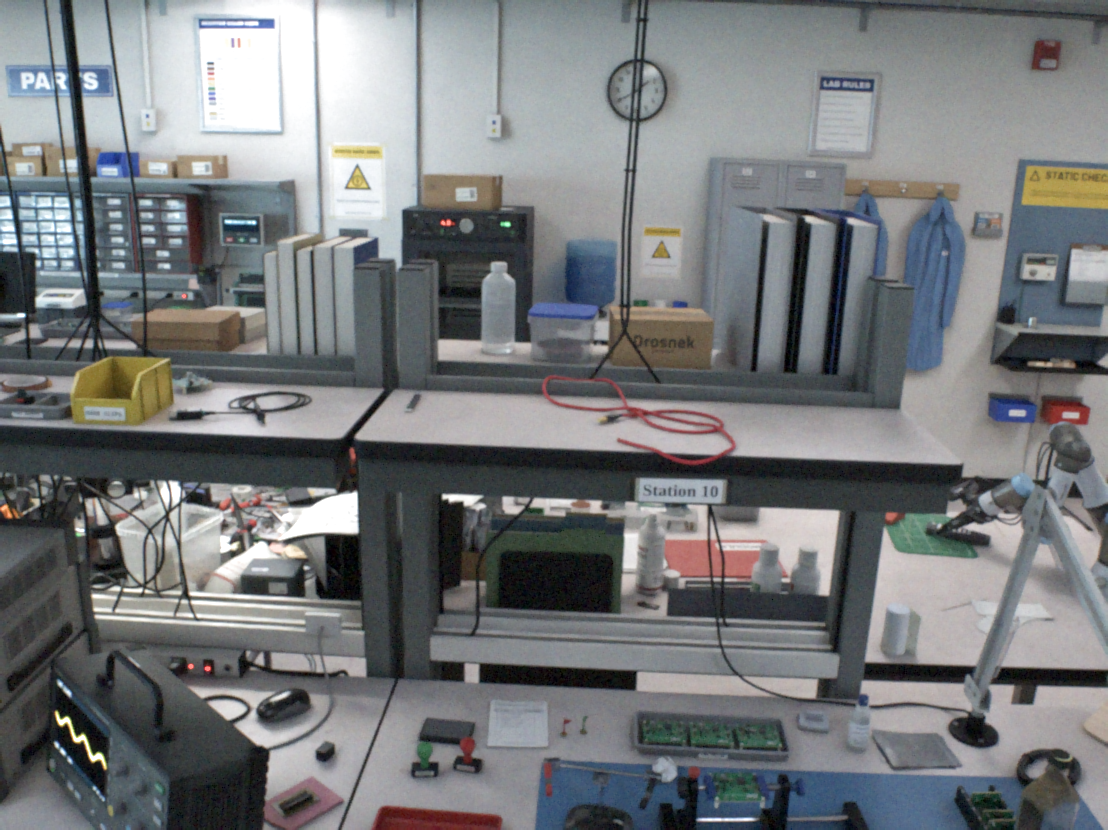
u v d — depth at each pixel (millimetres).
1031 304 4982
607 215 4960
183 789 1208
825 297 1783
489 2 4691
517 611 1944
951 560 2466
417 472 1418
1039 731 1725
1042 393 5125
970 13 4572
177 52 4815
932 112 4746
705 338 1887
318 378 1691
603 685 2354
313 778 1538
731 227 1993
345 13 4731
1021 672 1951
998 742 1691
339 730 1678
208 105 4880
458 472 1416
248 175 4977
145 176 4795
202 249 5097
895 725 1740
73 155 4766
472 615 1957
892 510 1404
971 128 4759
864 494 1399
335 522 2000
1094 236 4868
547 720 1727
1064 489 2277
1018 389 5125
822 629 1933
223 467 1430
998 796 1484
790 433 1495
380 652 1841
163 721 1335
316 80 4812
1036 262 4870
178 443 1409
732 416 1580
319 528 1972
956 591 2289
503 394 1673
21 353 1832
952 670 1955
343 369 1814
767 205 4459
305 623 1814
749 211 1837
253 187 4993
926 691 3320
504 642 1824
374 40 4763
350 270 1786
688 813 1379
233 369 1693
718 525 2657
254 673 1847
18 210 4861
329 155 4930
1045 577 2376
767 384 1788
